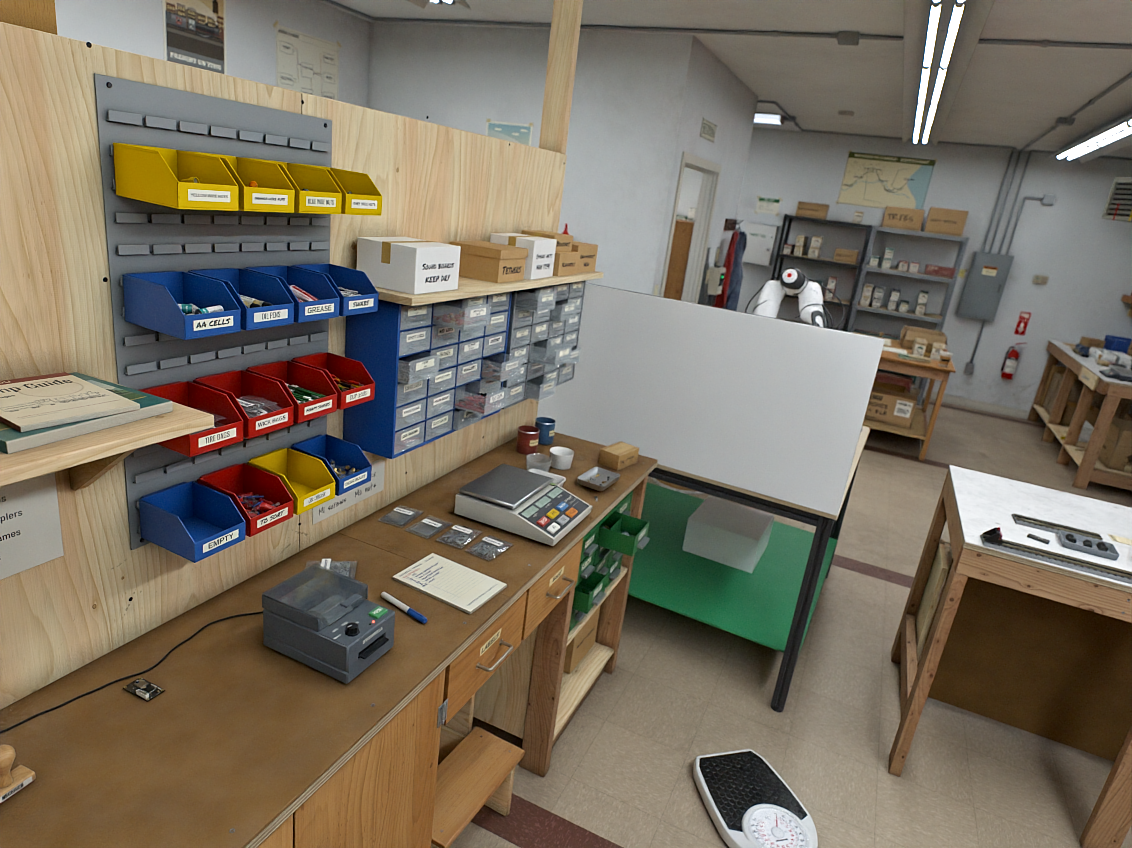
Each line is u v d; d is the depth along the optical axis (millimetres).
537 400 2682
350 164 1509
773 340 2375
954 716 2801
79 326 1076
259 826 967
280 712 1169
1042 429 7496
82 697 1147
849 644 3192
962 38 3348
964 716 2809
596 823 2119
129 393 1006
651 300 2540
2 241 957
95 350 1107
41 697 1137
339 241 1533
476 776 1944
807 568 2515
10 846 898
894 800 2349
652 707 2634
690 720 2593
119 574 1239
